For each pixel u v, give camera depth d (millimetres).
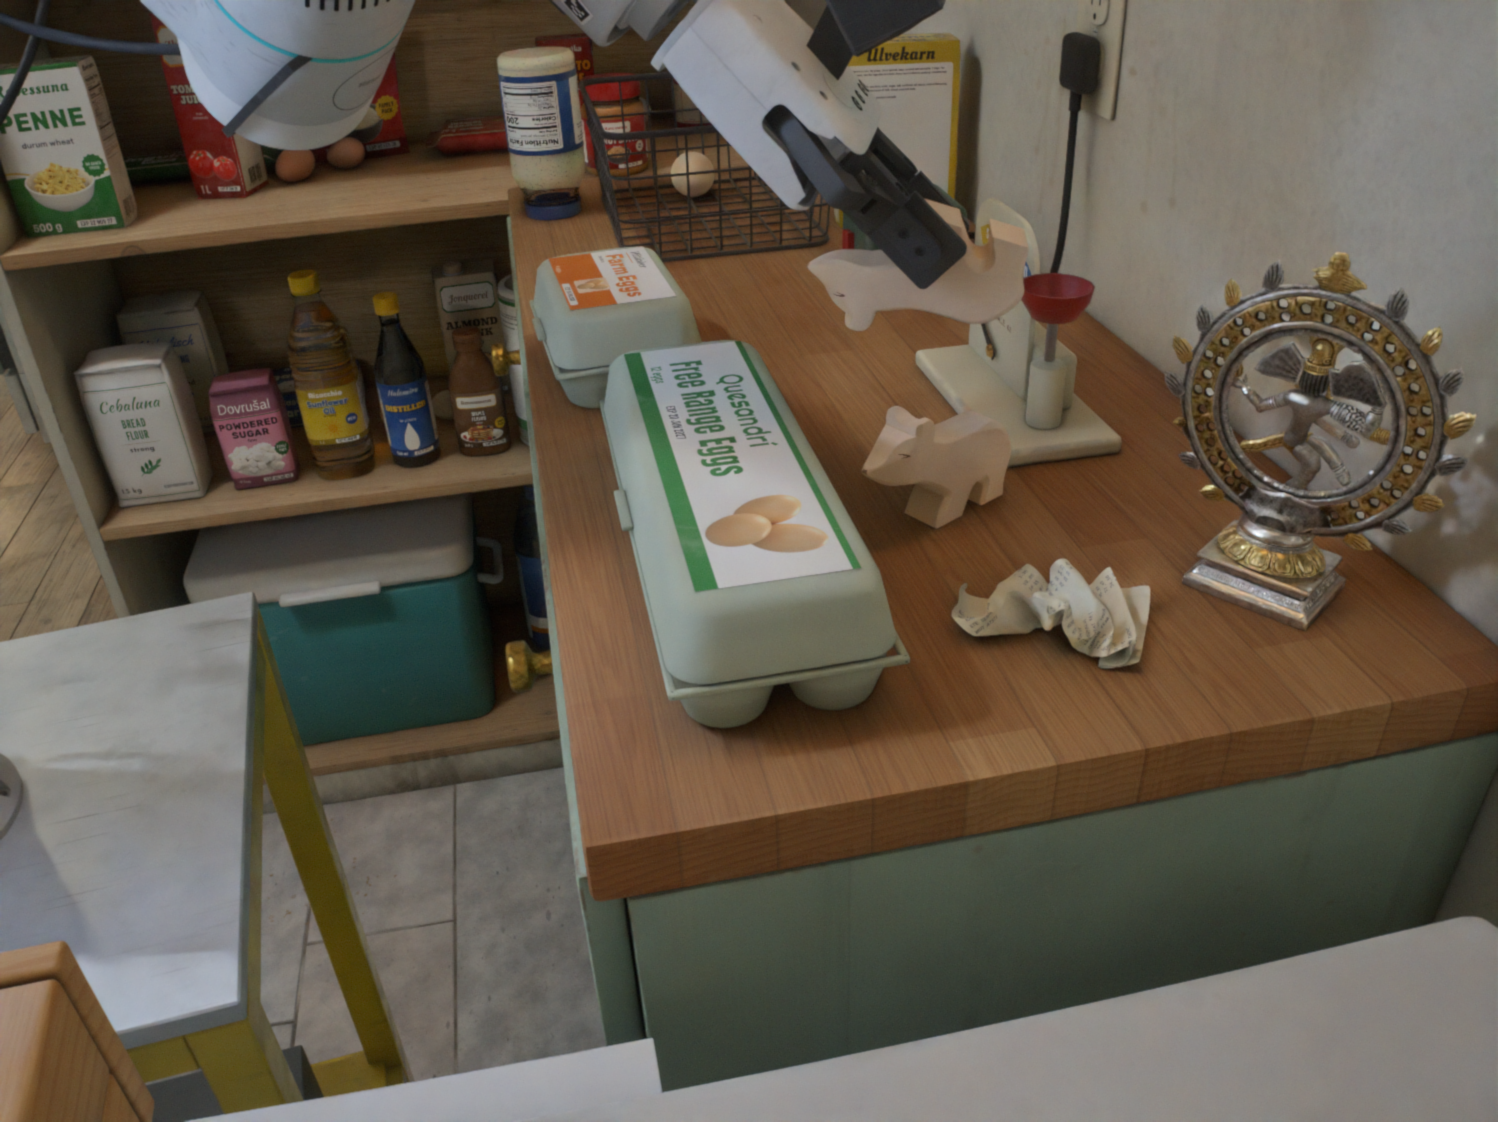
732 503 557
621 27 571
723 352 712
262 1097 668
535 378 866
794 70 535
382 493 1554
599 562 650
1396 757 547
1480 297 541
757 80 536
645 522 571
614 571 642
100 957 652
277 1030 1465
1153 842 541
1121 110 844
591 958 526
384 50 565
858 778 498
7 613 2294
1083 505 682
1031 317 707
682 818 483
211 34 544
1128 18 814
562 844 1724
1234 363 562
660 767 509
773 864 498
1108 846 536
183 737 814
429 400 1580
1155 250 828
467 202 1384
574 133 1170
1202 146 751
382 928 1601
